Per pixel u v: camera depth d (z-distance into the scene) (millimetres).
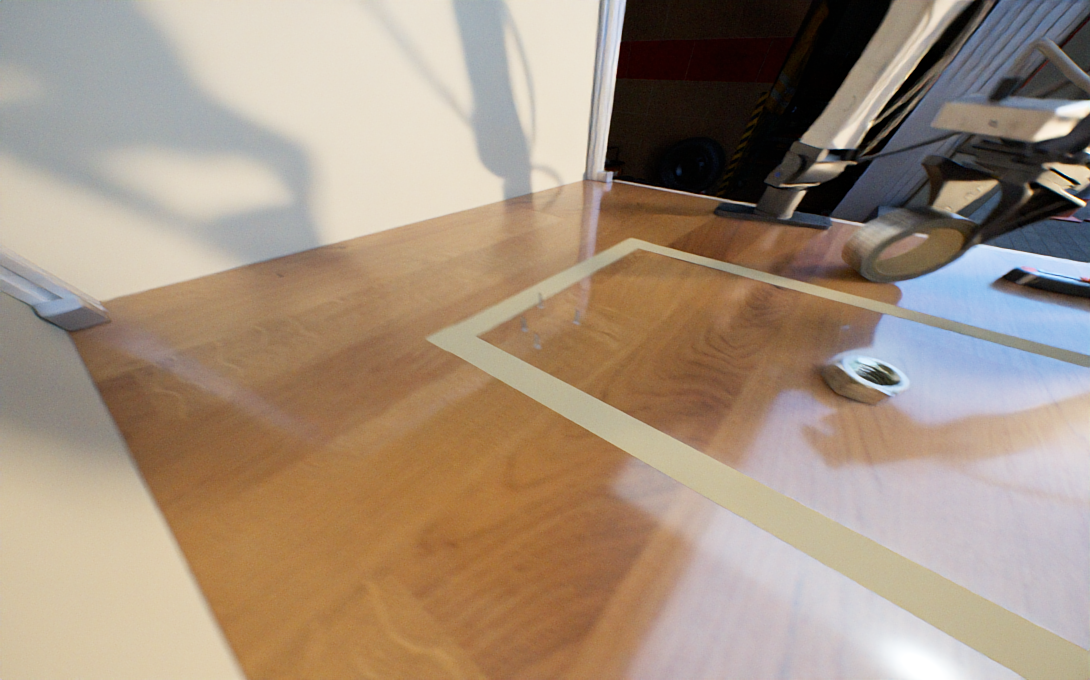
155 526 168
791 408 250
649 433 229
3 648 90
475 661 137
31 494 136
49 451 162
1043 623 152
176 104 300
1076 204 302
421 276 398
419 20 394
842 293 394
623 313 347
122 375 258
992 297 397
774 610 153
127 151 295
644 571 164
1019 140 283
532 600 154
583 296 372
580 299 367
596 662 138
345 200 448
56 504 140
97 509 152
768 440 227
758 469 210
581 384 264
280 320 320
